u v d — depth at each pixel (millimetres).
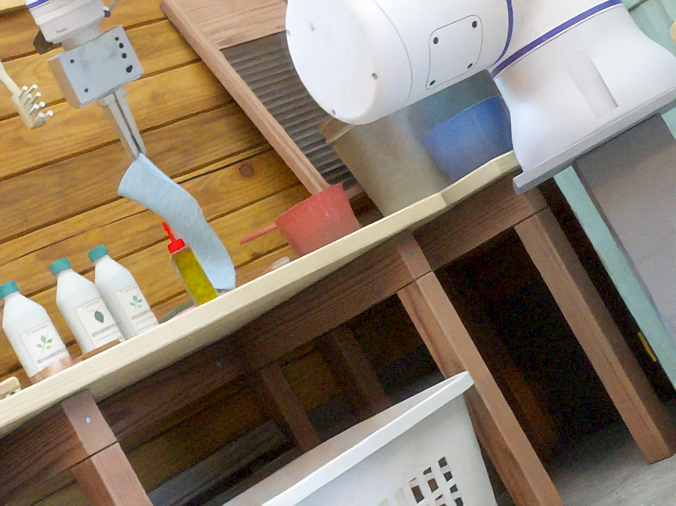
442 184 2431
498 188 2296
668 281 1570
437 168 2428
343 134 2468
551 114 1552
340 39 1482
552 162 1519
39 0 2105
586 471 2526
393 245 2204
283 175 2749
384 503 2271
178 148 2607
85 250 2388
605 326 2271
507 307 2944
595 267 2793
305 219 2169
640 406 2256
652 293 1573
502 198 2297
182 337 1834
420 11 1470
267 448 2401
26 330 2146
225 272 2212
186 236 2213
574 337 2871
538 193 2298
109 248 2421
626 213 1575
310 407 2562
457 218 2360
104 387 1957
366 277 2253
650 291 1573
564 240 2292
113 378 1870
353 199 2660
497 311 2961
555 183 2649
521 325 2937
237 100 2667
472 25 1506
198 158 2628
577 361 2883
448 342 2194
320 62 1526
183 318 1844
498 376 2853
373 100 1481
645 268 1573
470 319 2853
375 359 2710
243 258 2601
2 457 1821
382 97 1475
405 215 2190
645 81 1535
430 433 2009
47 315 2183
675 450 2259
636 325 2777
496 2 1520
